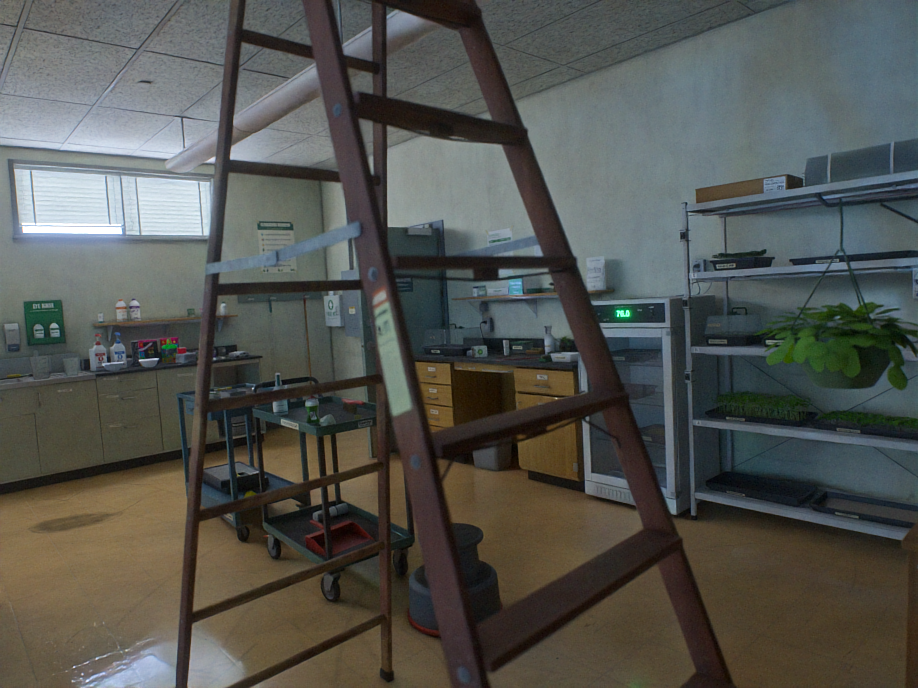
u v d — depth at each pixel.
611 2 3.393
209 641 2.575
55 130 5.047
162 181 6.321
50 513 4.396
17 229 5.438
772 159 3.628
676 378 3.600
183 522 4.076
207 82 4.231
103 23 3.256
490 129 1.285
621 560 1.157
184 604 1.620
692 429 3.570
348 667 2.342
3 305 5.390
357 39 2.870
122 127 5.105
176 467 5.552
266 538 3.718
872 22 3.180
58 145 5.488
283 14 3.311
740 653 2.274
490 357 4.792
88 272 5.837
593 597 1.029
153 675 2.343
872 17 3.178
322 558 2.928
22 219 5.515
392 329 0.974
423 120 1.191
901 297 3.208
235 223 6.785
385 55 1.665
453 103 5.050
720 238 3.908
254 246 6.934
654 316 3.613
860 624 2.401
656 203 4.216
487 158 5.363
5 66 3.692
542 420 1.089
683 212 3.490
